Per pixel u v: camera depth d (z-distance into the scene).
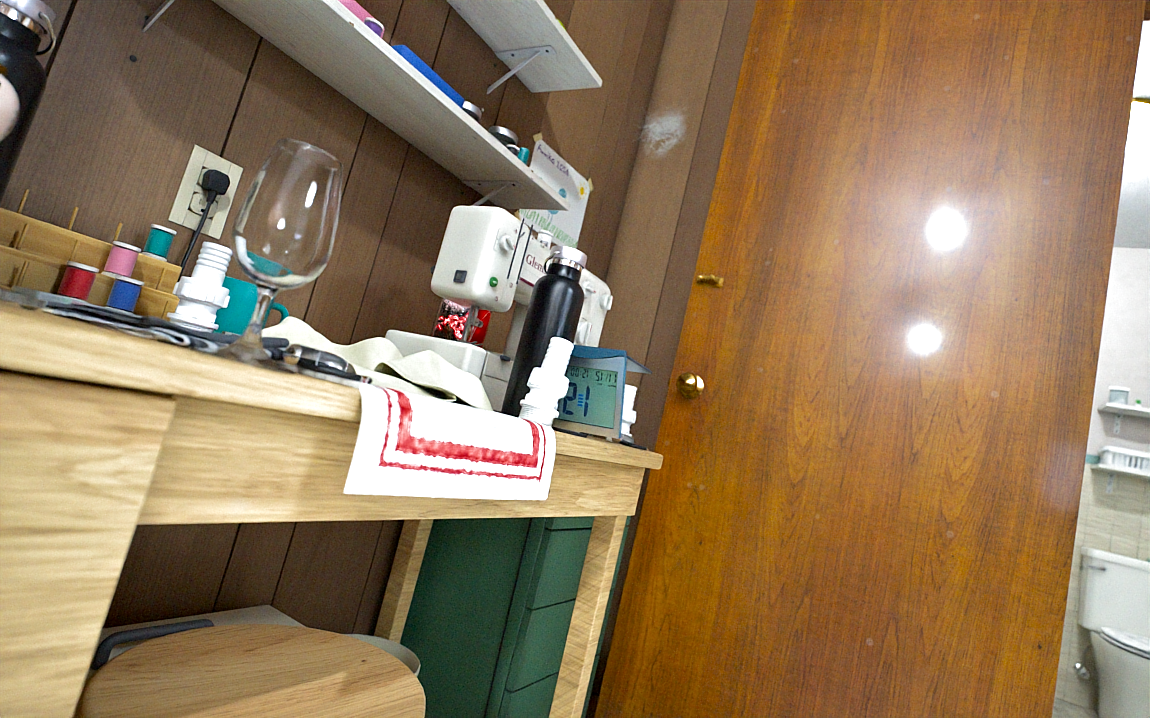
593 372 0.845
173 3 0.809
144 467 0.356
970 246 1.385
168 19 0.807
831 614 1.329
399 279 1.201
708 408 1.522
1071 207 1.328
